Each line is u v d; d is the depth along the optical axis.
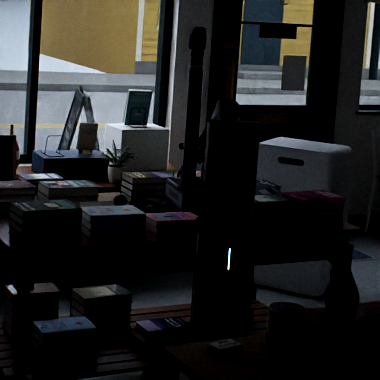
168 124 6.916
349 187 6.081
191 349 2.855
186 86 6.906
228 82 7.060
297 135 7.412
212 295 3.754
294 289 5.904
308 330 2.654
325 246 4.421
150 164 6.404
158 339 4.292
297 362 2.813
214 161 3.712
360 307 2.741
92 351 4.174
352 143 7.645
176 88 6.871
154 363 4.038
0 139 5.749
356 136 7.655
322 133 7.500
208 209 3.731
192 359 2.779
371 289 6.133
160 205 4.407
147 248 3.933
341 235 4.381
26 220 3.782
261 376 2.692
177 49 6.838
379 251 7.078
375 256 6.932
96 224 3.921
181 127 6.927
